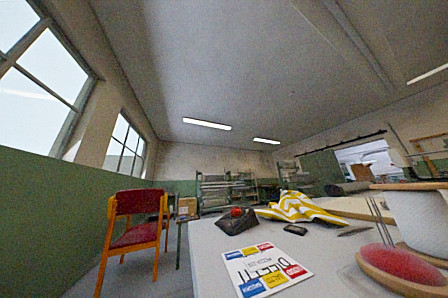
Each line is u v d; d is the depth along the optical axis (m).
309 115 2.918
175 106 2.347
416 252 0.134
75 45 0.931
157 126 3.057
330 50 1.448
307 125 3.442
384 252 0.110
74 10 0.839
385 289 0.099
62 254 0.878
